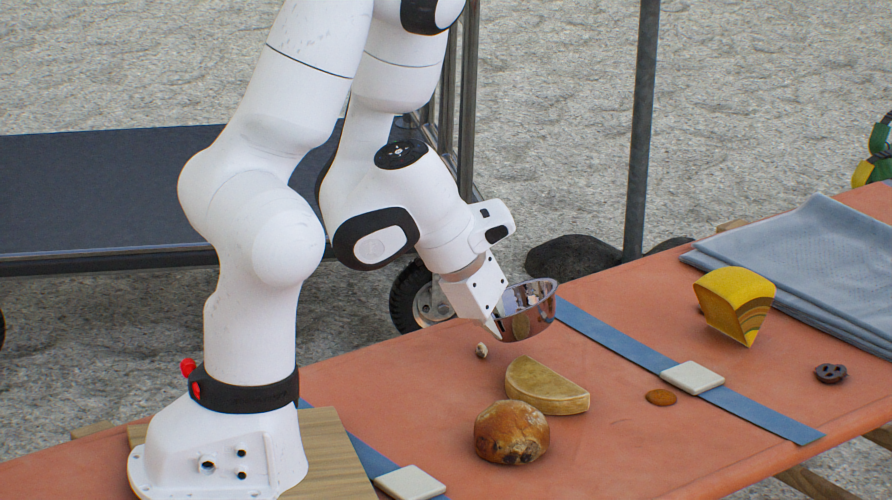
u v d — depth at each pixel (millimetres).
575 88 5543
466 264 2616
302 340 4037
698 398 2723
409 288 3939
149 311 4131
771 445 2592
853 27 6218
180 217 3841
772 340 2900
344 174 2629
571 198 4795
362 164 2640
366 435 2591
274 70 2254
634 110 4179
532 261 4368
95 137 4224
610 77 5645
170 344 3995
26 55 5646
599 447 2587
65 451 2503
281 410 2388
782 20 6246
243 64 5627
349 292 4257
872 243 3184
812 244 3178
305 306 4184
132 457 2454
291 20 2248
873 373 2802
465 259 2612
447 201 2568
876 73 5797
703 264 3095
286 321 2345
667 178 4942
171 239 3743
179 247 3718
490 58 5758
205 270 4330
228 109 5279
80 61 5609
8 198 3898
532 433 2531
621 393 2730
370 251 2563
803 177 4989
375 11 2320
